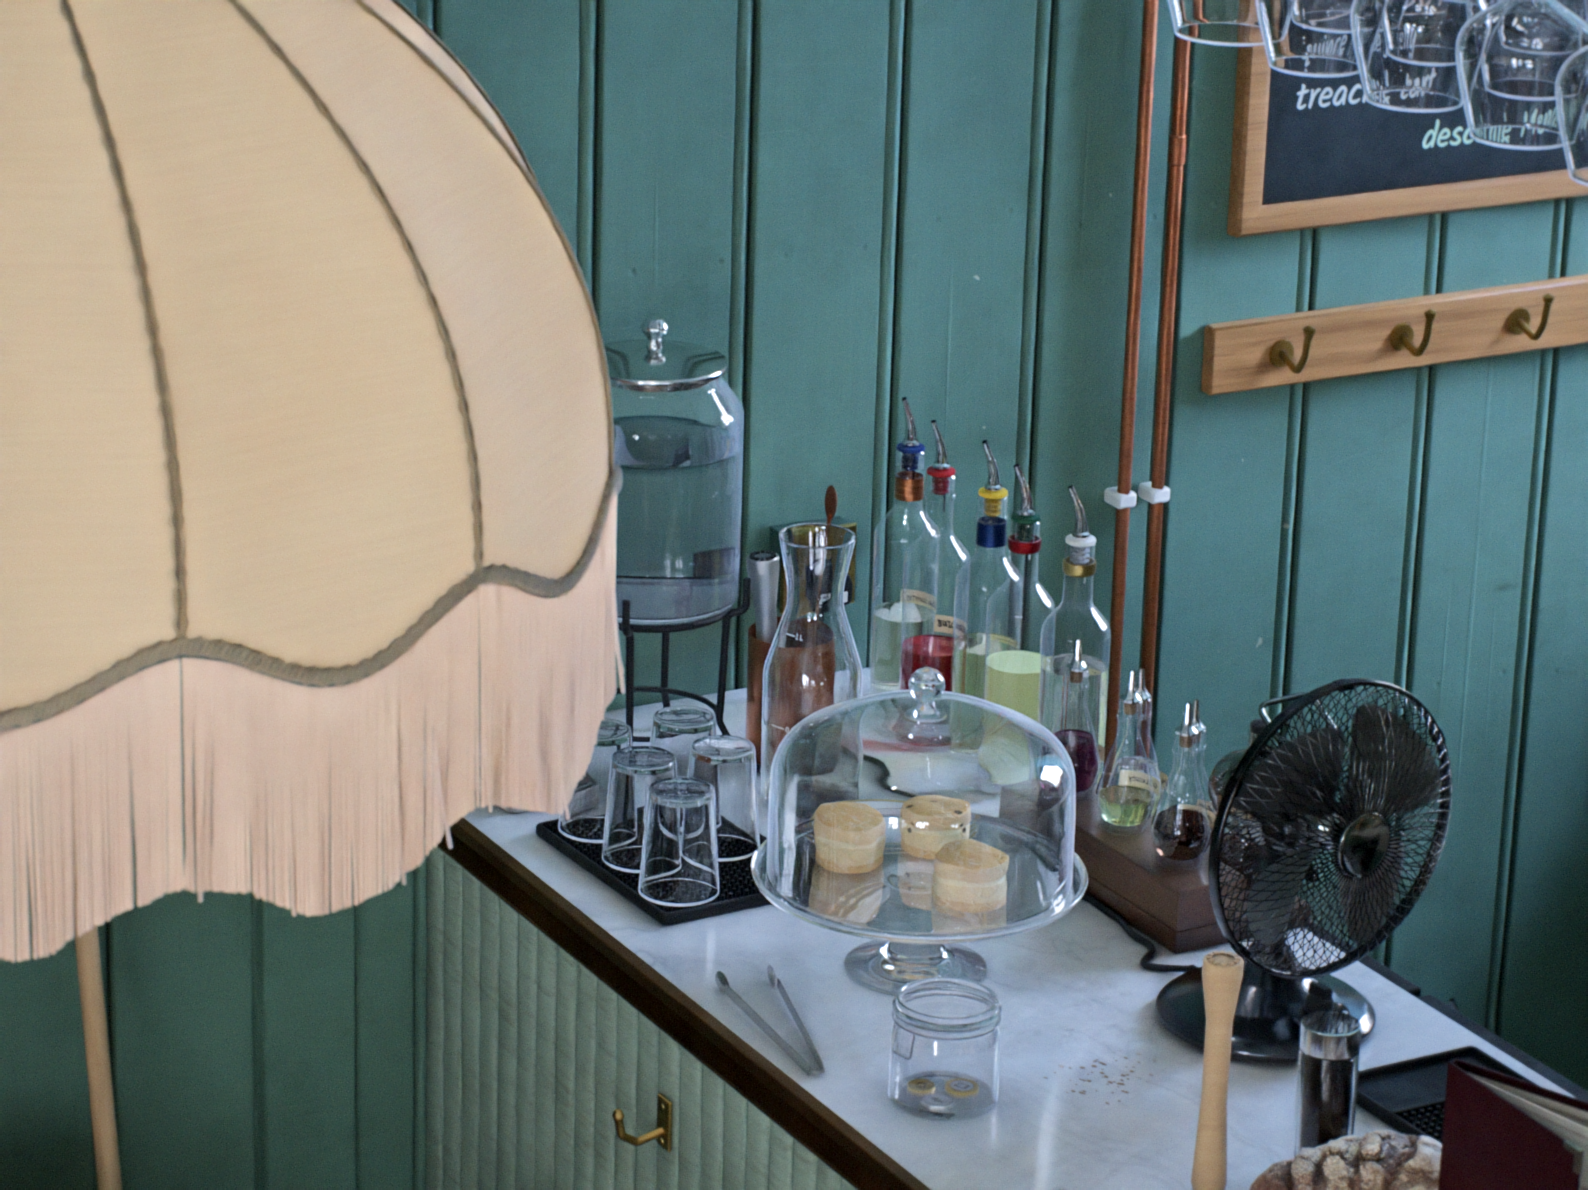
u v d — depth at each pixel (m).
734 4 4.544
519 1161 4.553
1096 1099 3.882
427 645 2.332
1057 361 4.865
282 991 4.607
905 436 4.677
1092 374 4.893
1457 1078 3.430
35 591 2.220
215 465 2.240
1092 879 4.280
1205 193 4.895
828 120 4.637
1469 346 5.113
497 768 2.405
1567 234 5.164
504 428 2.374
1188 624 5.059
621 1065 4.316
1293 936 4.221
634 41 4.501
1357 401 5.082
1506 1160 3.386
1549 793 5.400
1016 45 4.722
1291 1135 3.828
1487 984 5.443
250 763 2.280
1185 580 5.038
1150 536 4.967
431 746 2.352
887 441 4.792
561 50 4.465
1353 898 3.952
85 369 2.219
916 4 4.648
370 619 2.307
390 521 2.308
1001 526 4.552
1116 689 5.001
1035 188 4.787
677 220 4.586
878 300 4.732
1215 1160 3.687
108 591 2.226
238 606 2.256
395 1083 4.726
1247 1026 3.971
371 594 2.306
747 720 4.587
